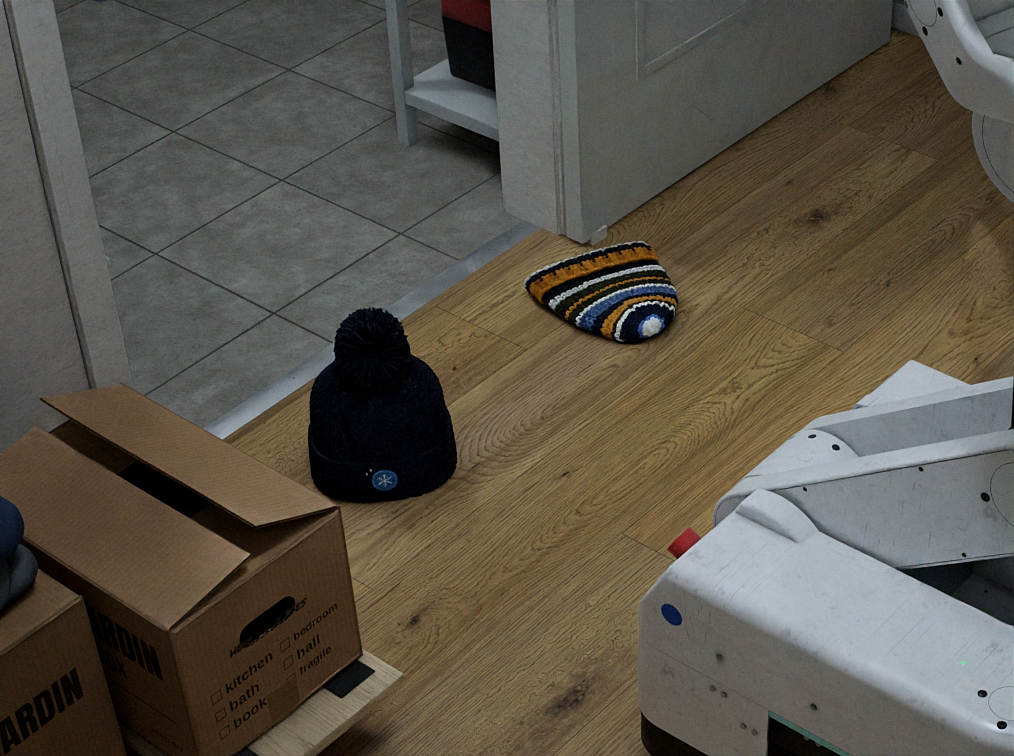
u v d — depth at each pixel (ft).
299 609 7.752
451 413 10.091
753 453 9.862
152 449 7.734
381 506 9.556
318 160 11.932
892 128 12.223
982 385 7.479
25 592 7.230
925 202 11.589
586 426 10.016
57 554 7.477
